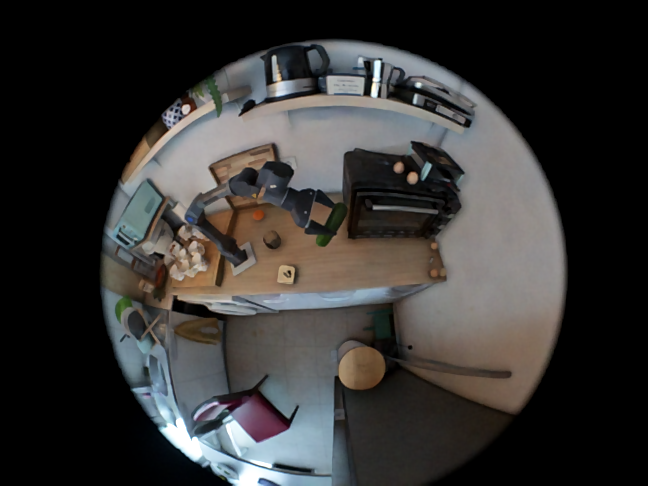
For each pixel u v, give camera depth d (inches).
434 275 26.75
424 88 6.46
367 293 35.31
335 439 14.37
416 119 16.05
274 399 47.89
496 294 14.52
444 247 28.04
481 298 17.87
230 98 6.94
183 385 23.61
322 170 29.49
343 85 8.51
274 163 10.73
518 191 7.53
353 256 29.79
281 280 26.66
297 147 23.28
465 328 21.26
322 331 58.68
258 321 59.82
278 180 11.08
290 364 53.89
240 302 33.33
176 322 29.84
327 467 32.41
